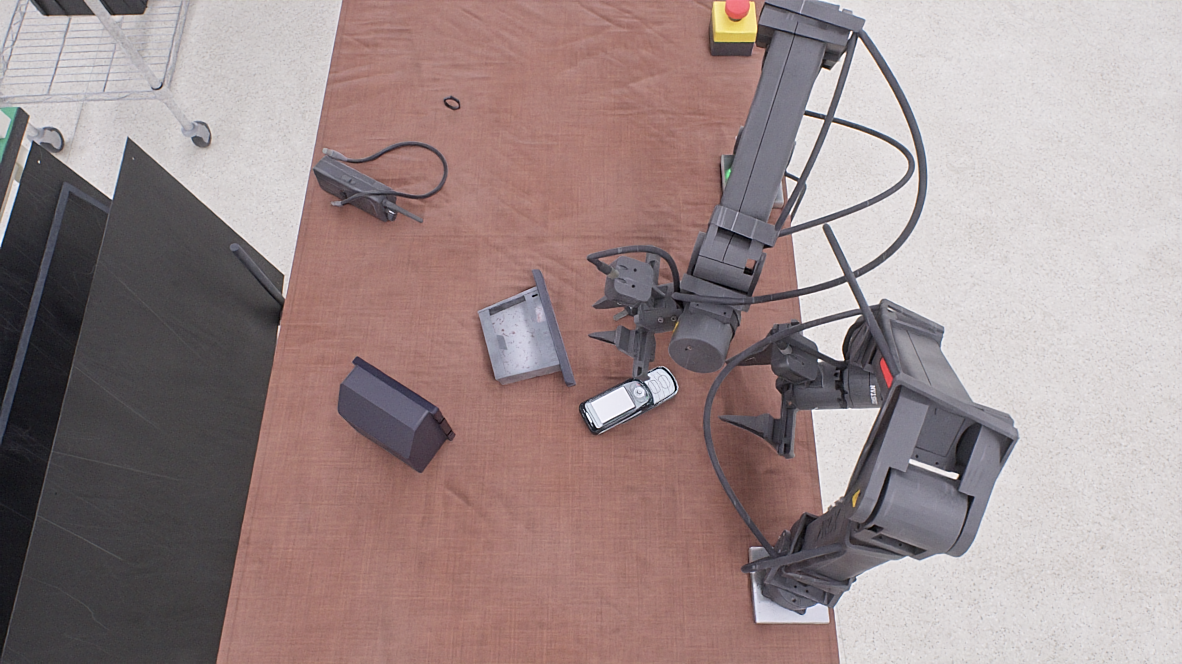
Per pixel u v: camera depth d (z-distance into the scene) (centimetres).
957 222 207.6
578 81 124.2
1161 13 238.6
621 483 97.8
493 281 109.4
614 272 81.6
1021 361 191.3
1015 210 209.2
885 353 57.0
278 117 221.1
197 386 121.9
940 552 57.0
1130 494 178.0
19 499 103.2
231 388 131.1
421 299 108.2
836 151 216.9
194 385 121.2
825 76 227.9
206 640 117.8
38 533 89.7
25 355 106.4
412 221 113.4
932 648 164.5
